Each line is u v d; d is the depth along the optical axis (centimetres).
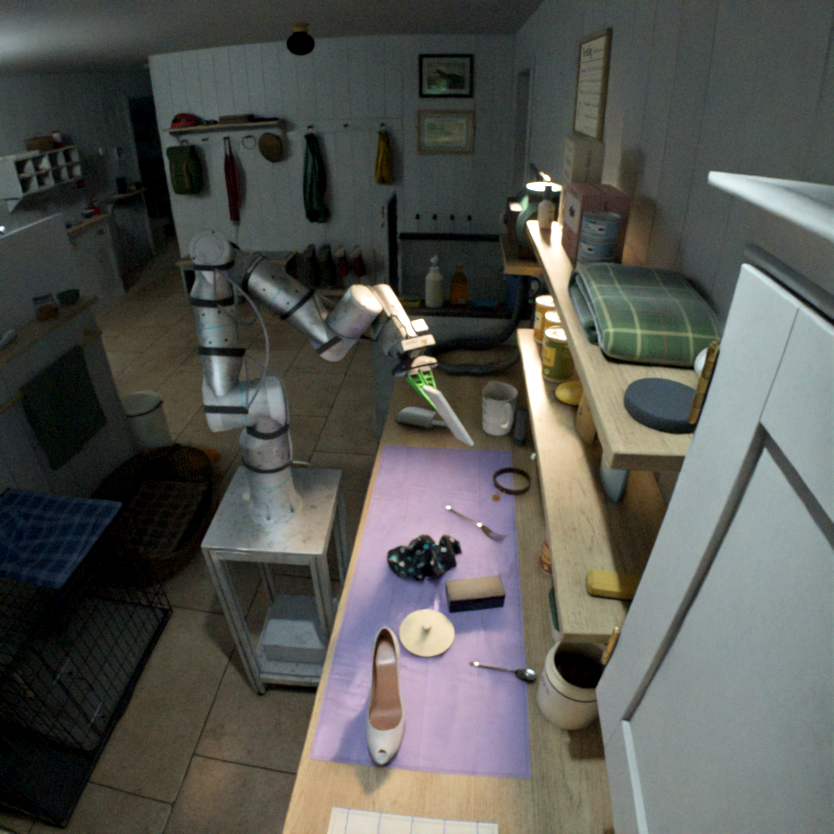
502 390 174.7
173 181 469.5
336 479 167.0
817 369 24.2
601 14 131.0
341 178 477.8
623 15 111.1
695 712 35.1
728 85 64.7
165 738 169.0
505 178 461.2
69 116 491.9
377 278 525.0
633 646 48.1
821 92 45.1
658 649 42.1
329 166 473.2
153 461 277.7
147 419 291.5
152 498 267.1
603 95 129.5
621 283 75.0
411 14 293.9
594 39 135.9
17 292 223.0
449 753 88.3
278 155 463.4
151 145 886.1
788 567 26.5
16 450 198.9
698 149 75.9
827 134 44.6
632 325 65.5
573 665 94.6
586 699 84.7
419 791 82.6
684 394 56.3
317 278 515.6
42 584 150.0
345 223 499.7
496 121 436.9
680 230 84.0
